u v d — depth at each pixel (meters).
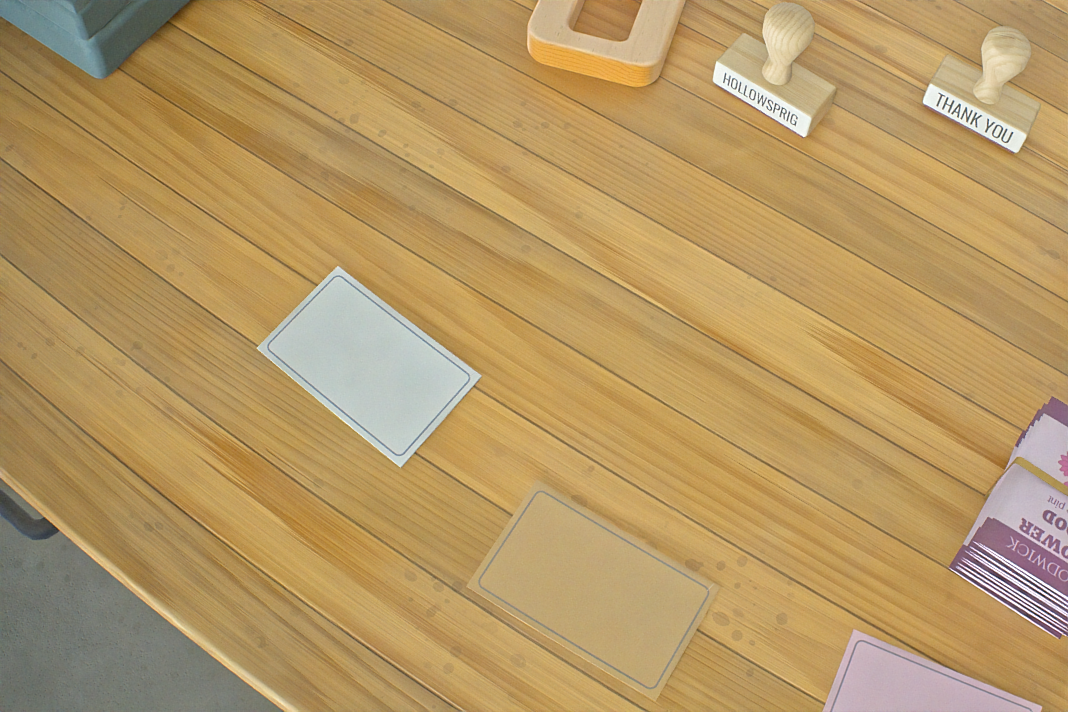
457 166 0.565
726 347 0.535
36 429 0.465
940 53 0.649
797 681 0.461
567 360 0.520
